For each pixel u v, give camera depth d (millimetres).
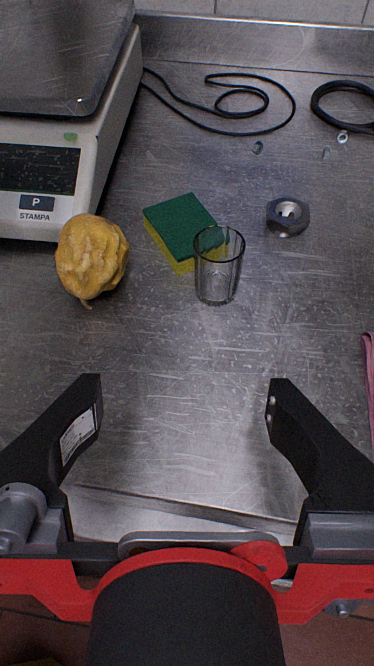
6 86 426
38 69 443
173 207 451
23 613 1036
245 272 435
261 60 637
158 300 417
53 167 435
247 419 351
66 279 384
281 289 423
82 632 1013
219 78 633
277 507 315
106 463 333
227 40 624
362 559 150
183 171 520
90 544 152
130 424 350
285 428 205
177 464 332
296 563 148
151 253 449
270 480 325
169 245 423
